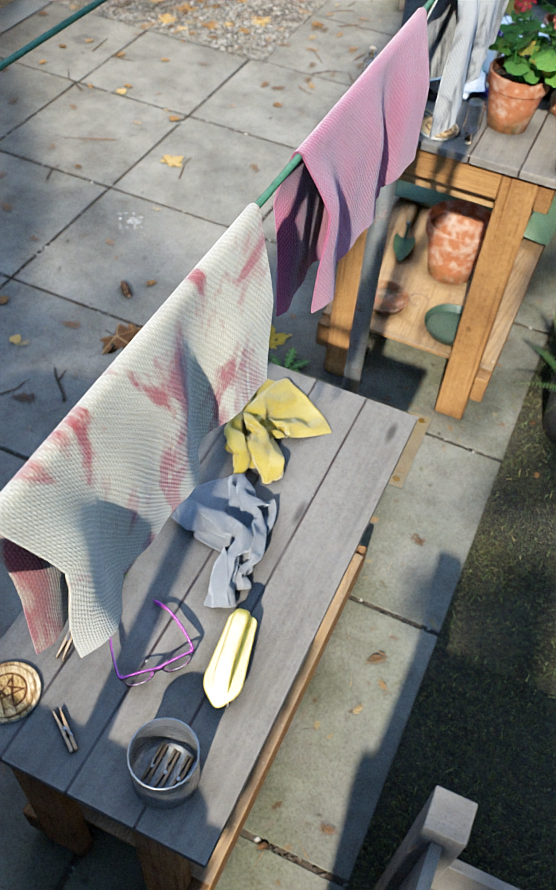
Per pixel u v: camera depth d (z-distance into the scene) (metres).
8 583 2.102
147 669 1.346
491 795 1.847
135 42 4.021
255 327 0.627
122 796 1.218
